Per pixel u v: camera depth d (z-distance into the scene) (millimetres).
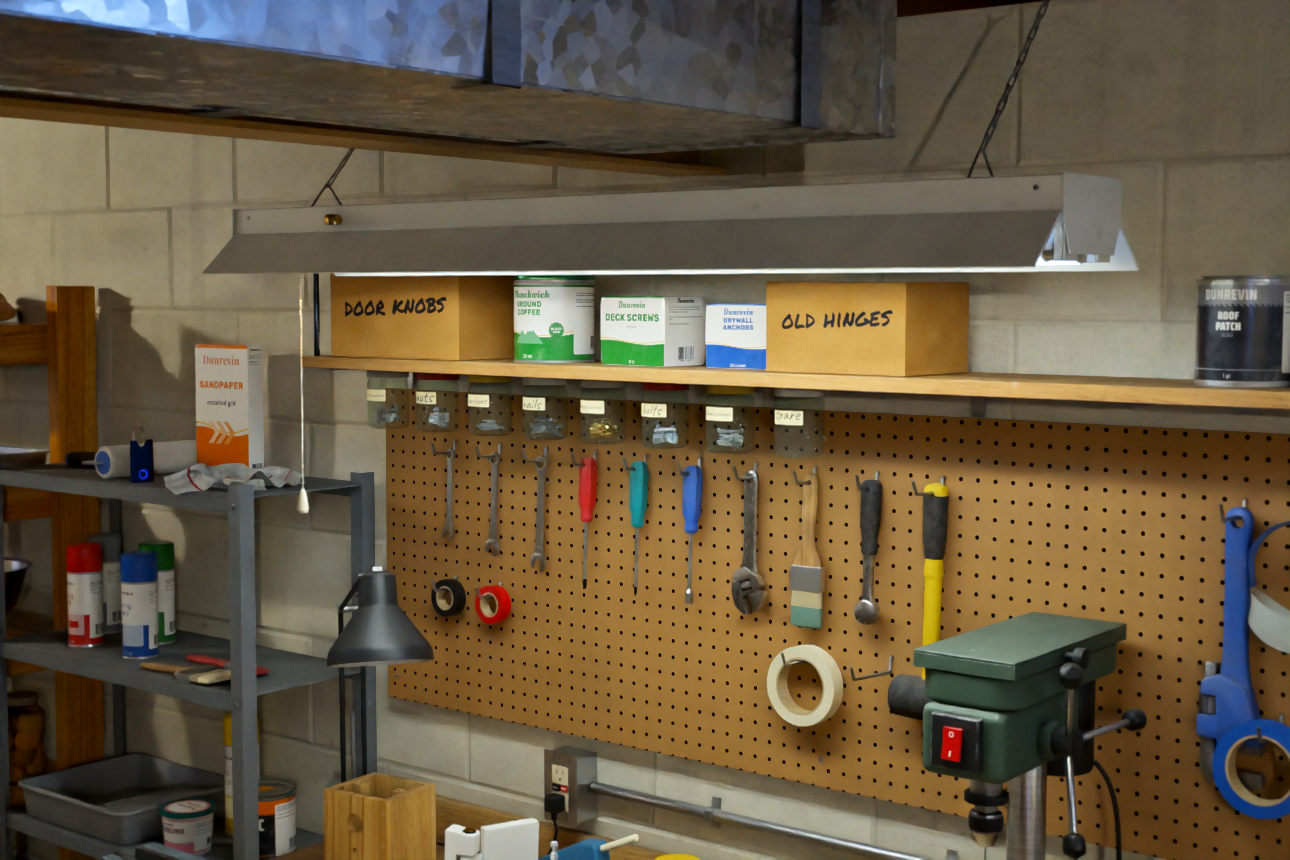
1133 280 2188
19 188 3714
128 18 1031
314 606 3196
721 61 1489
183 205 3375
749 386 2307
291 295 3187
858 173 2431
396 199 3005
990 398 2321
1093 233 1690
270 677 3016
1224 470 2103
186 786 3392
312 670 3072
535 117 1516
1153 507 2162
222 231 3300
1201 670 2135
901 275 2394
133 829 3143
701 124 1594
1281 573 2068
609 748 2771
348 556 3129
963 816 2352
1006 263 1619
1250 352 1943
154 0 1043
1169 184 2152
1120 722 2053
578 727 2775
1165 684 2165
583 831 2815
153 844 2560
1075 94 2221
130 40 1076
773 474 2514
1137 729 2062
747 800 2607
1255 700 2077
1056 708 2041
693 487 2568
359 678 3077
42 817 3283
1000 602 2300
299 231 2316
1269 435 2067
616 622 2714
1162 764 2173
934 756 1972
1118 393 1986
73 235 3601
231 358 3153
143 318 3469
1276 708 2080
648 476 2641
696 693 2624
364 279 2775
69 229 3609
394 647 2552
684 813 2655
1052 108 2242
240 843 2886
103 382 3566
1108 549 2201
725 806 2633
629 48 1392
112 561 3394
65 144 3601
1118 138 2189
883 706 2421
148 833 3171
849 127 1659
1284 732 2005
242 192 3257
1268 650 2082
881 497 2388
